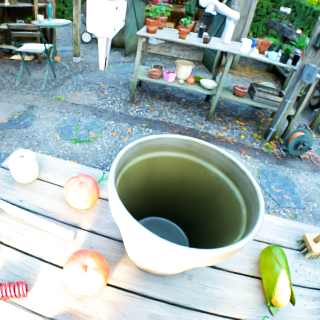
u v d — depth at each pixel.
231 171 0.404
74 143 2.064
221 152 0.414
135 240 0.307
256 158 2.043
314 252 0.429
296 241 0.492
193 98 2.928
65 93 2.811
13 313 0.369
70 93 2.818
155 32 2.231
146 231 0.282
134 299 0.402
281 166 1.970
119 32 4.356
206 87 2.412
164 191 0.504
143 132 2.256
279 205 1.610
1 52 4.084
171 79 2.521
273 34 5.086
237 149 2.124
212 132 2.334
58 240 0.490
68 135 2.151
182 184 0.485
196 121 2.491
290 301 0.359
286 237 0.504
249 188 0.362
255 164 1.978
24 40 3.750
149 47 4.714
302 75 1.725
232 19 2.062
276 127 2.171
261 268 0.423
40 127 2.235
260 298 0.394
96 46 4.553
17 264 0.442
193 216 0.484
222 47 2.070
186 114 2.594
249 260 0.461
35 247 0.474
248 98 2.372
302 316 0.354
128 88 3.039
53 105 2.579
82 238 0.498
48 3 2.961
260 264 0.431
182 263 0.285
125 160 0.415
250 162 1.996
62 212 0.547
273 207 1.597
